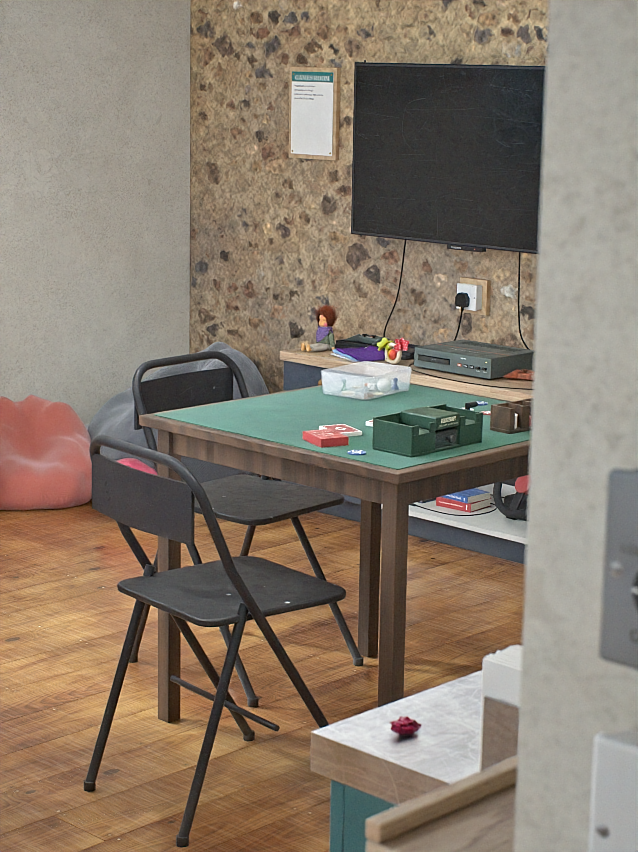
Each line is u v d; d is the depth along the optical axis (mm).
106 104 6803
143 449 3581
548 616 836
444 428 3831
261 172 6857
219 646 4858
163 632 4260
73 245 6792
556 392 816
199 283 7183
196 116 7059
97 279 6900
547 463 825
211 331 7165
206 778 3971
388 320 6473
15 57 6475
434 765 1658
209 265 7128
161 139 7023
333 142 6551
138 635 4688
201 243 7144
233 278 7044
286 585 3839
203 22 6973
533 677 847
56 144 6664
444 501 5998
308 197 6700
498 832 1038
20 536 5924
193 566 3969
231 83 6907
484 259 6162
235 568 3572
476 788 1078
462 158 5985
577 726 833
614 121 775
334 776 1722
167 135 7042
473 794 1076
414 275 6393
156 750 4125
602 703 821
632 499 768
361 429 4044
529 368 5855
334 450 3824
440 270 6307
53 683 4551
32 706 4389
